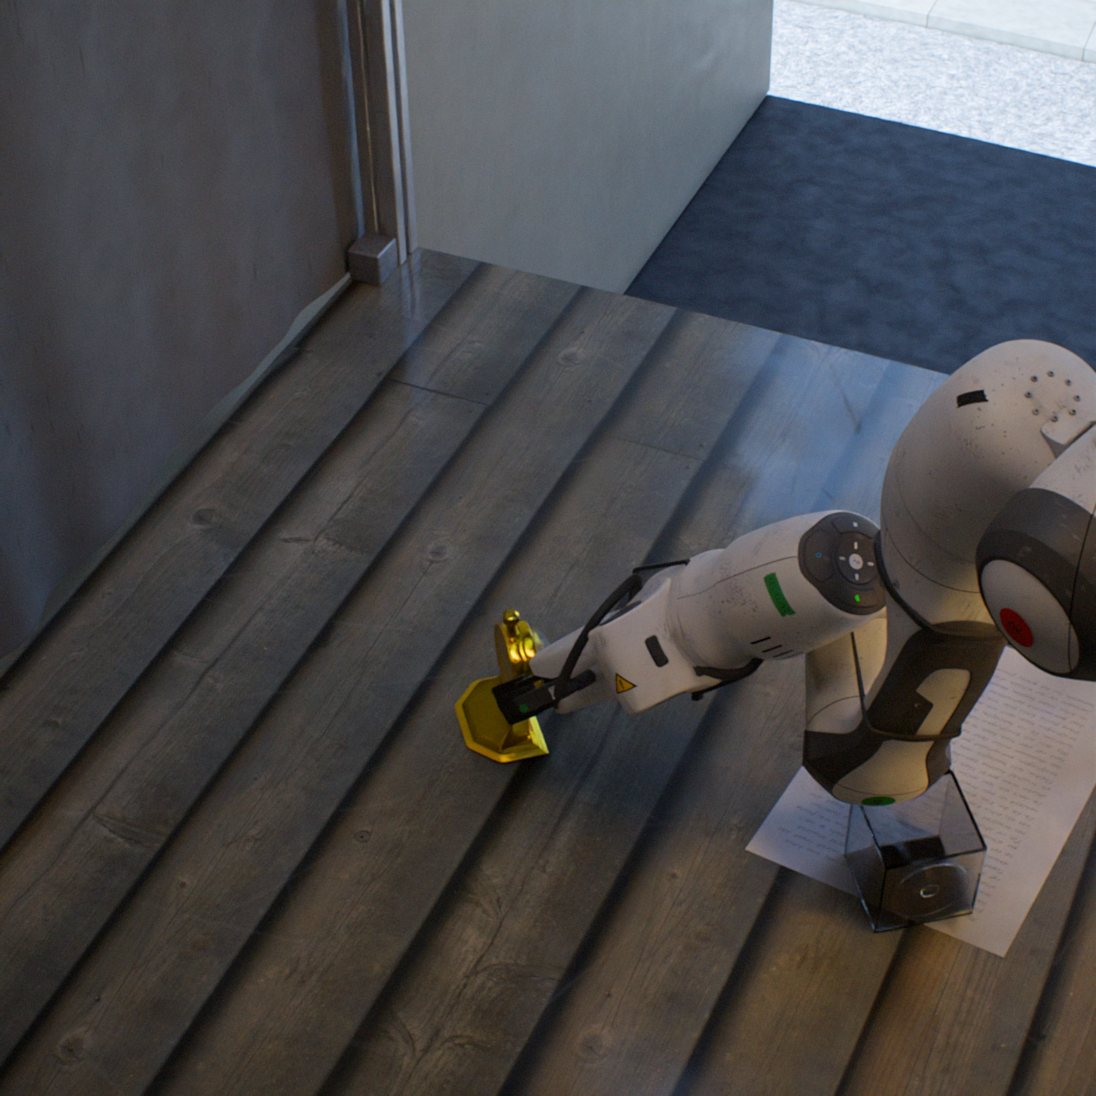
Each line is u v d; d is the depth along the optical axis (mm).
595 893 1454
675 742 1564
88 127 1560
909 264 3402
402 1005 1381
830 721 1314
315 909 1445
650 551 1730
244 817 1512
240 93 1765
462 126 2543
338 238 2016
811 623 1269
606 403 1885
